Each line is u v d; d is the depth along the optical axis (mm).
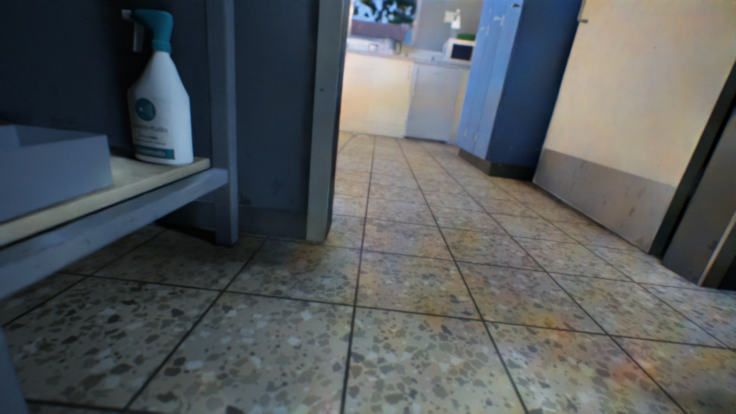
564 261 944
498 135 2062
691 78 1002
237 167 809
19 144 441
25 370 401
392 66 3701
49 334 458
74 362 421
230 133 691
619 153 1286
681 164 989
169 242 753
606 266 948
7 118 776
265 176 815
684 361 579
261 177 816
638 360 566
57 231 357
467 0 3975
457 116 3875
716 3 956
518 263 890
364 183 1539
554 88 1964
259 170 810
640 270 952
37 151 347
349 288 667
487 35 2387
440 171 2108
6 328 459
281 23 701
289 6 690
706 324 709
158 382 409
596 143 1455
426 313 618
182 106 579
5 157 316
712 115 919
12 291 296
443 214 1230
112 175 462
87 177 417
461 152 2888
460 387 461
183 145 598
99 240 387
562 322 647
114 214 418
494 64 2159
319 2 687
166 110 561
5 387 296
